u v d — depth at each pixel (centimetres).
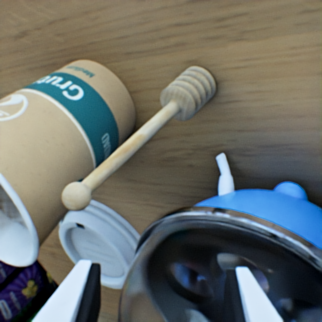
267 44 25.6
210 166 32.8
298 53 24.9
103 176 23.4
